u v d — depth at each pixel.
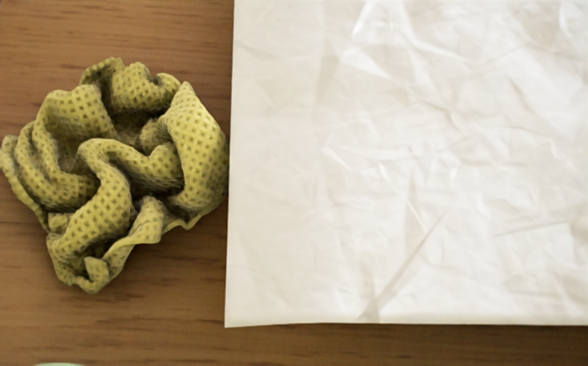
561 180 0.342
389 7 0.374
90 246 0.374
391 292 0.322
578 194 0.340
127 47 0.427
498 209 0.336
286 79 0.361
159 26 0.433
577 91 0.359
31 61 0.423
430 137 0.349
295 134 0.350
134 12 0.436
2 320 0.370
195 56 0.426
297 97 0.357
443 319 0.319
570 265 0.327
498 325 0.373
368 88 0.357
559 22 0.373
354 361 0.366
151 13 0.436
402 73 0.361
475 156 0.345
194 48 0.428
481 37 0.369
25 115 0.411
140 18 0.434
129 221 0.365
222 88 0.419
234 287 0.328
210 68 0.423
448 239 0.330
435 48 0.366
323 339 0.369
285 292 0.323
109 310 0.372
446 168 0.343
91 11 0.436
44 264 0.380
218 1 0.440
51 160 0.378
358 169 0.342
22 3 0.437
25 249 0.383
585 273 0.326
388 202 0.336
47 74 0.420
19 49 0.425
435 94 0.357
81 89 0.382
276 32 0.372
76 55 0.425
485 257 0.328
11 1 0.437
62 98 0.381
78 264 0.373
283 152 0.347
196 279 0.379
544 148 0.348
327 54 0.363
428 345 0.369
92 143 0.372
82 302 0.374
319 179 0.340
